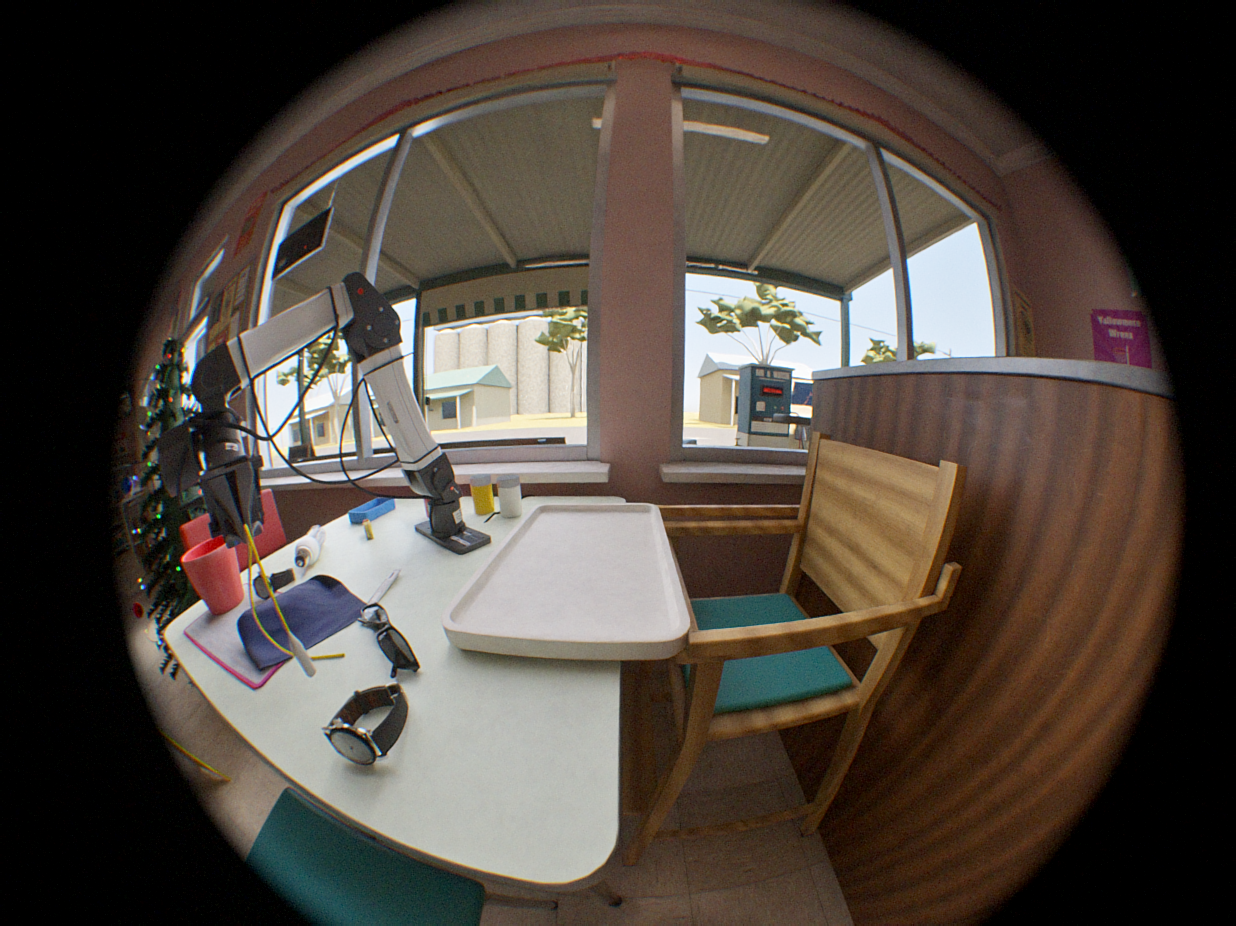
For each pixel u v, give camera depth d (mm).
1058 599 145
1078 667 90
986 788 144
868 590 411
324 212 497
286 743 92
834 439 661
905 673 392
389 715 145
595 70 412
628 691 691
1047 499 174
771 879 363
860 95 408
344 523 544
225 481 115
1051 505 168
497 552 402
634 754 520
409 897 100
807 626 268
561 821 123
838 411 636
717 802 611
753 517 982
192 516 287
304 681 157
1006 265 658
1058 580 149
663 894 358
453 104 431
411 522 577
